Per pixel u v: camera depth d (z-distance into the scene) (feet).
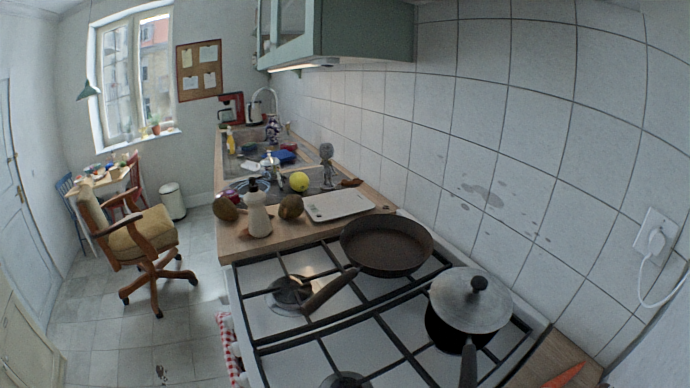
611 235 0.906
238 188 3.261
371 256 2.114
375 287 1.994
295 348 1.458
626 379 0.431
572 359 0.989
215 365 3.482
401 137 2.600
